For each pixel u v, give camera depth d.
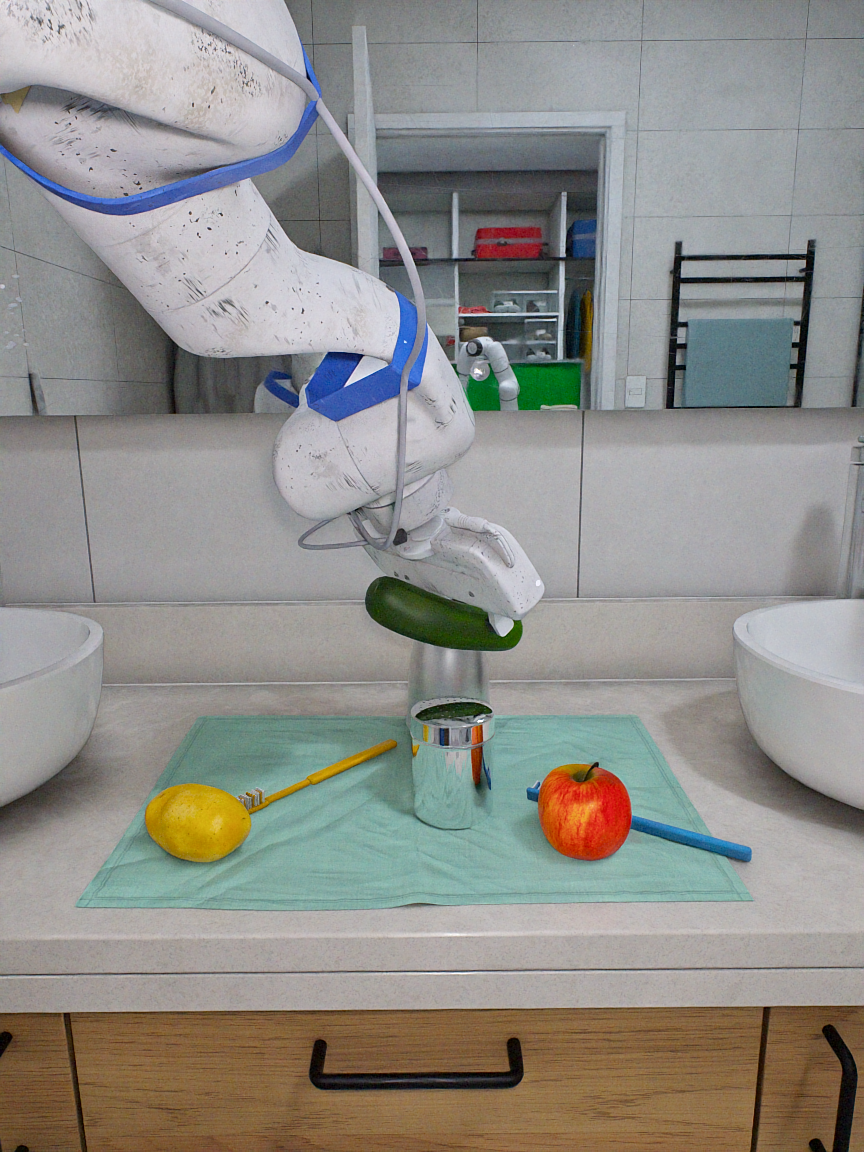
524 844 0.639
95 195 0.350
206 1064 0.588
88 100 0.311
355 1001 0.548
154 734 0.857
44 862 0.623
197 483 0.968
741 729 0.855
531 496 0.972
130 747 0.825
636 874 0.598
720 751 0.803
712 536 0.983
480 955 0.540
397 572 0.757
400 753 0.803
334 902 0.569
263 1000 0.548
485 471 0.965
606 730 0.853
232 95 0.294
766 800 0.706
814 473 0.966
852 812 0.685
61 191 0.337
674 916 0.551
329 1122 0.599
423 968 0.542
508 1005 0.549
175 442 0.958
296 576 0.994
